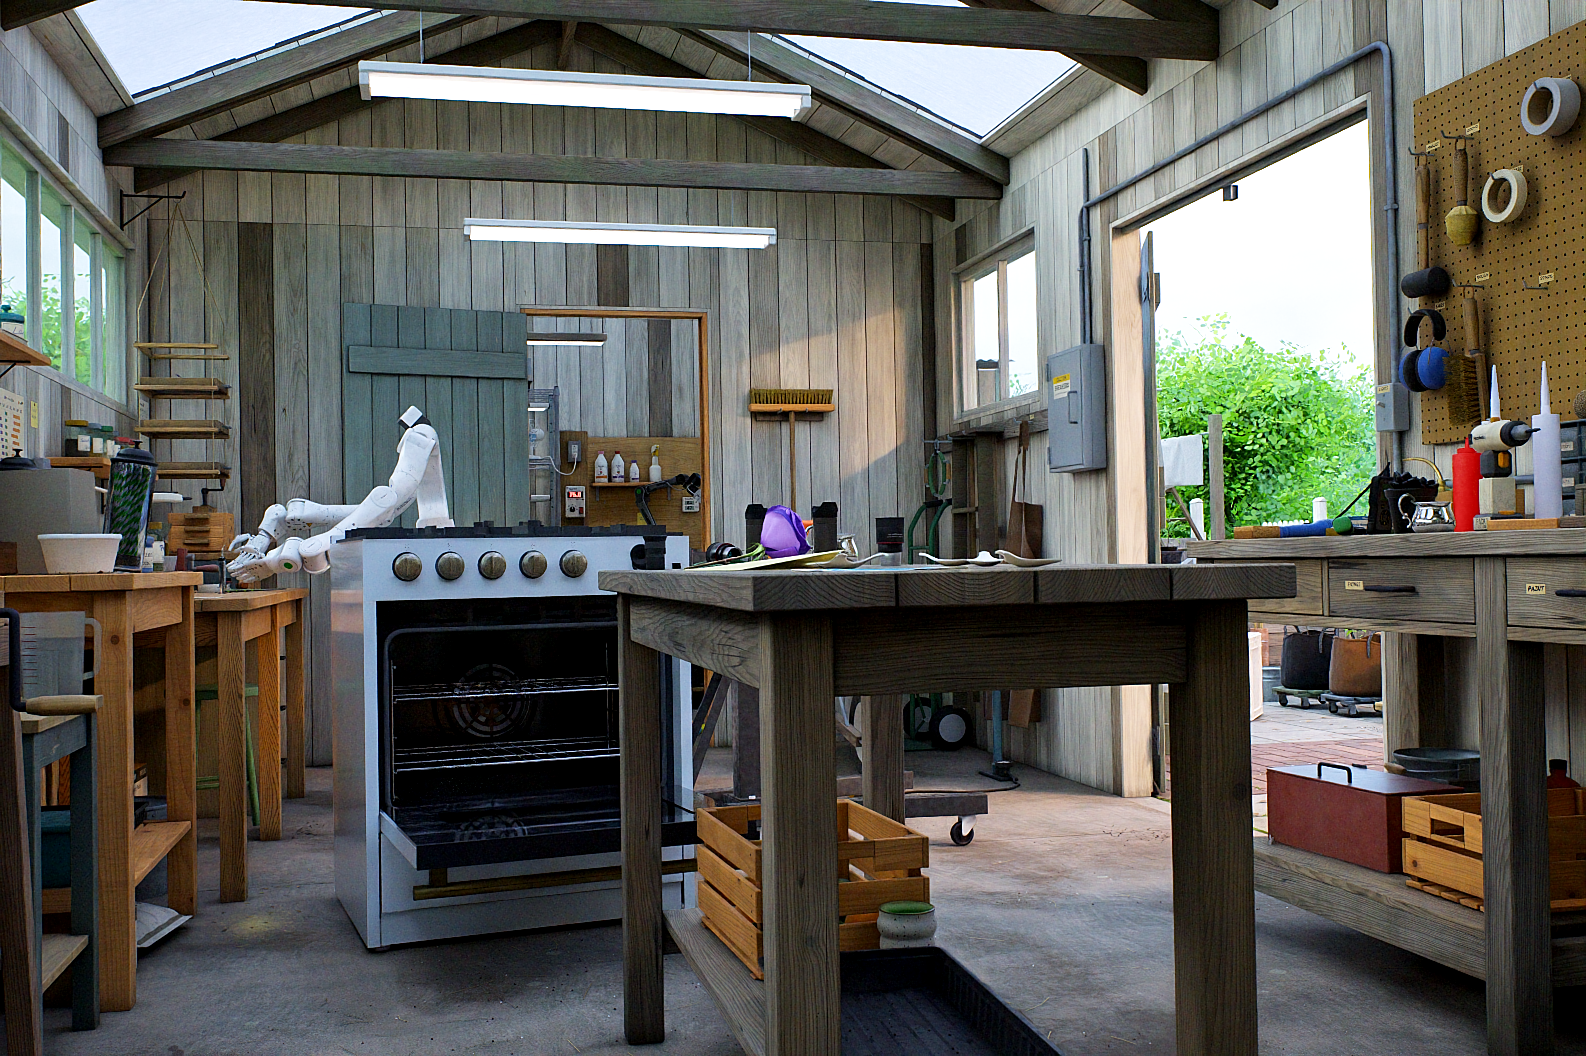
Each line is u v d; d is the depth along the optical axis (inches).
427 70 157.21
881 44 227.82
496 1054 103.93
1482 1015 108.59
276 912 148.11
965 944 131.10
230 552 226.16
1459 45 138.34
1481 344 134.53
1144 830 183.47
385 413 254.50
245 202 256.83
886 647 60.14
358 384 252.58
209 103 218.53
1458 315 137.49
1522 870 97.70
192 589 148.07
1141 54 178.86
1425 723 139.22
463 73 158.04
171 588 140.98
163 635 152.73
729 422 275.00
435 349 258.63
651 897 105.83
